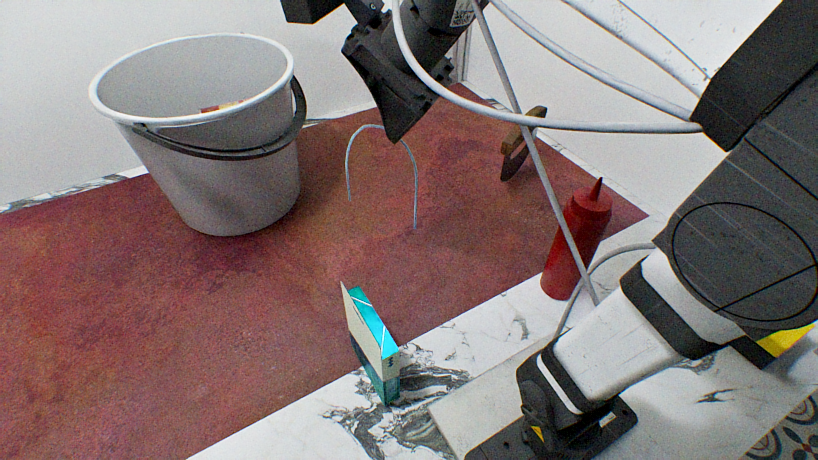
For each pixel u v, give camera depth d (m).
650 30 0.199
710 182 0.178
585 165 0.851
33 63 0.678
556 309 0.611
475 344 0.573
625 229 0.724
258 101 0.563
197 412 0.512
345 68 0.953
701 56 0.182
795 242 0.159
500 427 0.488
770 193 0.161
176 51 0.709
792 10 0.136
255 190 0.661
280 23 0.825
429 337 0.581
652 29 0.198
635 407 0.513
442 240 0.708
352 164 0.859
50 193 0.802
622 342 0.288
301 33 0.857
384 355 0.434
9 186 0.767
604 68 0.748
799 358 0.557
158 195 0.795
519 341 0.576
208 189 0.627
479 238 0.711
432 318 0.601
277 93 0.588
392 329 0.589
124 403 0.520
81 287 0.645
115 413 0.512
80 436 0.494
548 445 0.398
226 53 0.735
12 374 0.548
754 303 0.180
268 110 0.597
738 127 0.168
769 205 0.162
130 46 0.728
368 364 0.508
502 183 0.812
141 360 0.560
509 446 0.464
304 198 0.786
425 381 0.537
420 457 0.475
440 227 0.730
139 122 0.526
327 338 0.580
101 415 0.510
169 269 0.668
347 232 0.723
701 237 0.190
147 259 0.683
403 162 0.862
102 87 0.606
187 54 0.720
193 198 0.642
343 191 0.799
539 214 0.751
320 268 0.667
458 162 0.861
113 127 0.791
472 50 1.050
